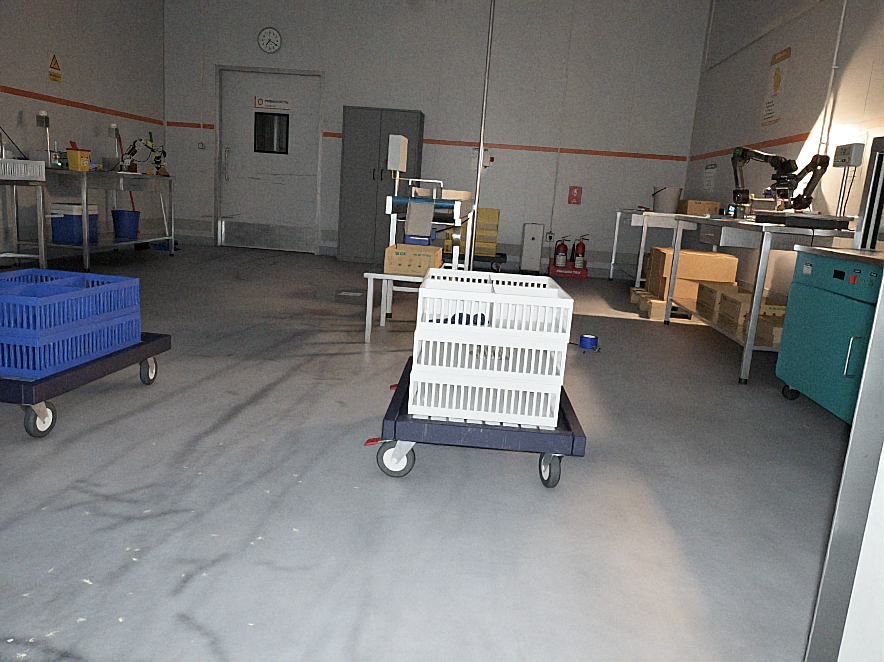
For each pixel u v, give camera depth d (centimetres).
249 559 171.7
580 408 316.9
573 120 841.7
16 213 610.9
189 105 878.3
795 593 174.4
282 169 895.3
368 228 836.7
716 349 474.8
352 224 837.5
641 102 831.0
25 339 233.6
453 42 836.3
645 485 234.9
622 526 203.8
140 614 147.4
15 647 134.7
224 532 183.8
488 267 884.7
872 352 92.9
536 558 182.2
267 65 860.5
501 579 171.0
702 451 272.1
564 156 850.7
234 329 427.9
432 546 184.4
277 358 366.2
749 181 628.3
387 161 491.8
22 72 621.5
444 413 227.0
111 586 156.5
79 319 252.8
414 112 805.9
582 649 146.5
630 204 854.9
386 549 181.2
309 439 254.5
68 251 710.7
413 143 812.8
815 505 228.7
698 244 770.0
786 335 350.6
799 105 534.6
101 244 637.8
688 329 545.7
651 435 286.7
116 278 289.3
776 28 590.8
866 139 430.5
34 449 227.9
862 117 438.0
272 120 2260.4
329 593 159.9
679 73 821.1
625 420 304.1
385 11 836.2
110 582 158.0
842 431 311.0
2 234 613.3
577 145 846.9
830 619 100.7
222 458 231.7
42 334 234.2
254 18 851.0
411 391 226.3
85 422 255.1
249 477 218.6
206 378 321.1
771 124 587.9
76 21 691.4
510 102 844.0
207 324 436.5
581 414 308.1
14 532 176.2
